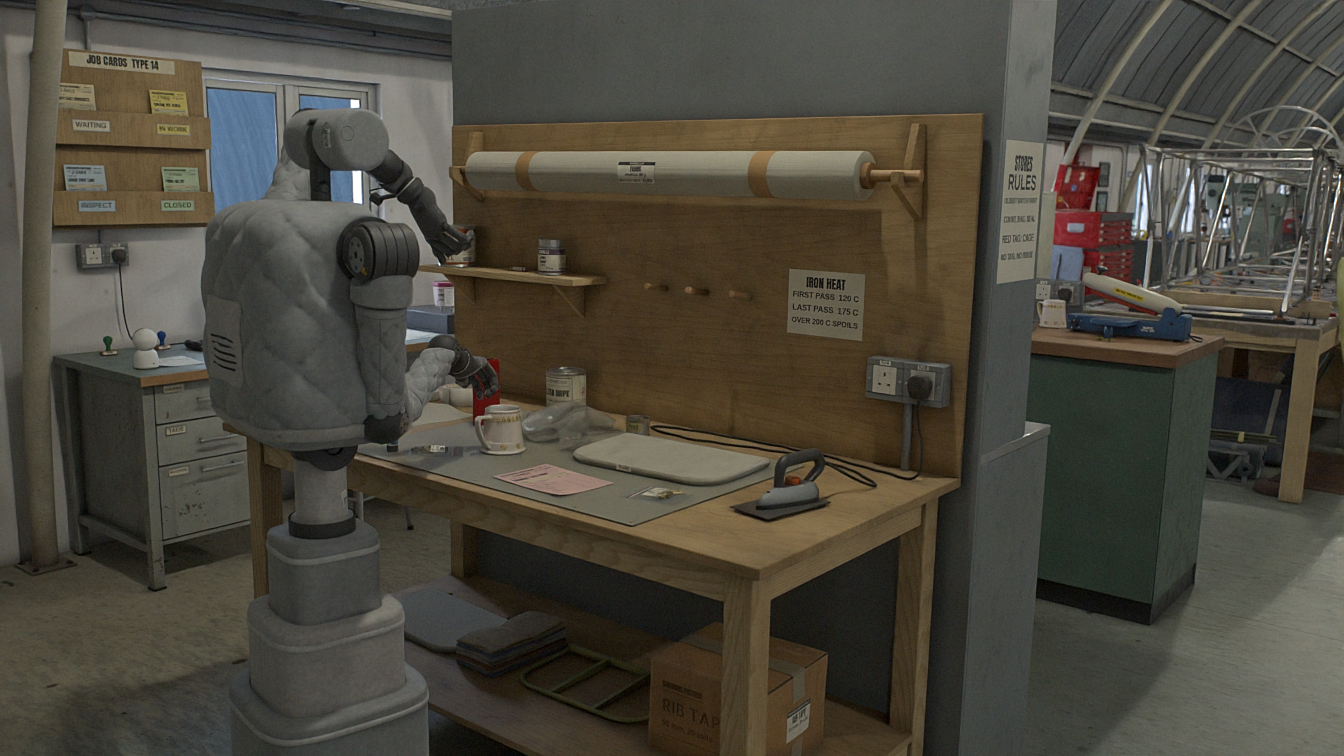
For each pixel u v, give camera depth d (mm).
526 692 2656
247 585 4049
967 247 2338
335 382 1980
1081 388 3829
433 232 2349
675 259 2824
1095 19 10038
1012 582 2670
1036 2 2355
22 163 4079
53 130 3769
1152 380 3680
